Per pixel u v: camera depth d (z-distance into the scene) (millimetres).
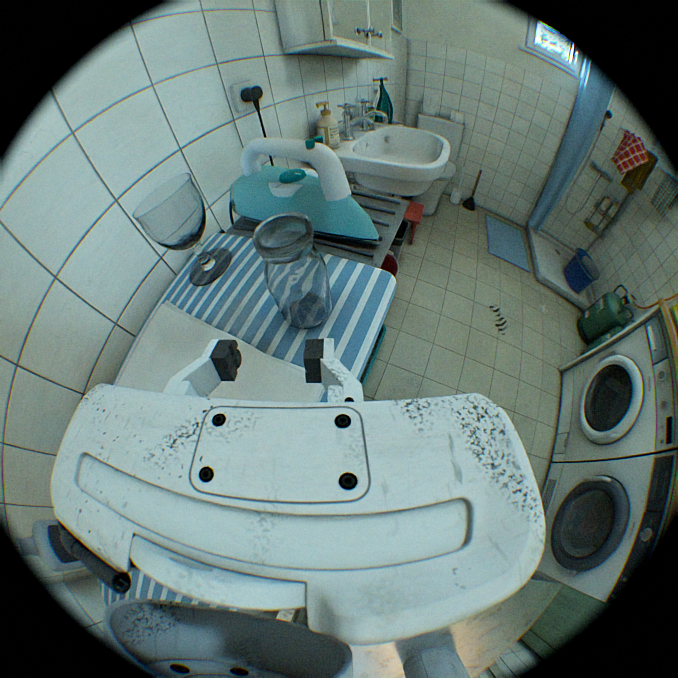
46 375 146
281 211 307
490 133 1002
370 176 578
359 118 507
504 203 1497
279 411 72
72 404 201
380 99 677
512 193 1359
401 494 51
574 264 1110
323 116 458
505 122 836
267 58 215
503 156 1115
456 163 1430
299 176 272
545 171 965
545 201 1060
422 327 1212
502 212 1590
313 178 276
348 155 526
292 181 274
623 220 594
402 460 58
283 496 50
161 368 252
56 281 142
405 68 770
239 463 57
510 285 1294
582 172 699
